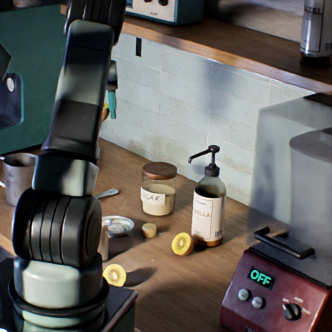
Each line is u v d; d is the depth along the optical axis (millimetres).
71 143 1198
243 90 2053
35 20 2226
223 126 2139
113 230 1954
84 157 1207
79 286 1196
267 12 1938
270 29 1945
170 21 1954
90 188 1220
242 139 2098
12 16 2168
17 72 2244
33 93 2308
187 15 1959
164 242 1928
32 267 1197
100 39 1260
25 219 1175
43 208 1178
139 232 1970
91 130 1218
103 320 1240
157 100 2314
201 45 1807
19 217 1177
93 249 1223
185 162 2288
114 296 1308
